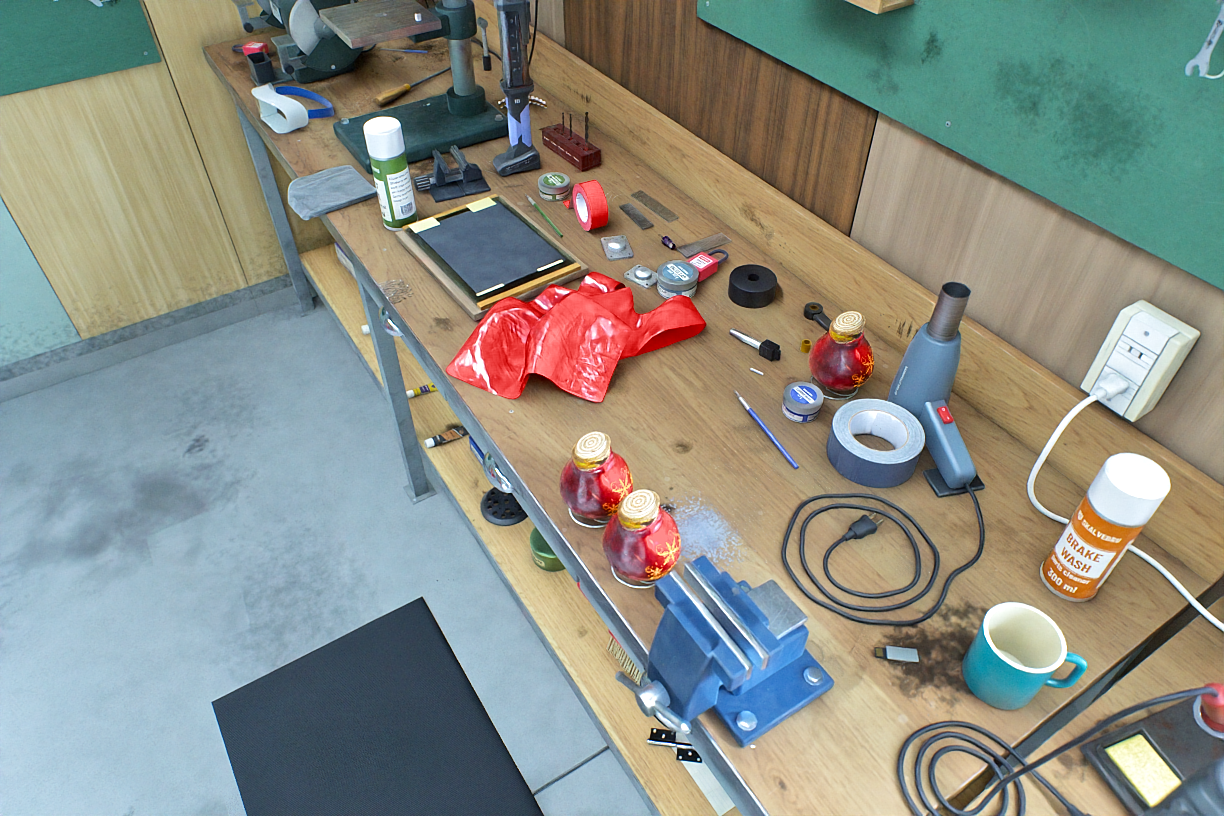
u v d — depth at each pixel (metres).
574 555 1.072
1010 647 0.960
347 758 1.764
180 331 2.705
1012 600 1.021
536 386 1.294
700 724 0.912
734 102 1.490
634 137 1.776
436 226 1.560
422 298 1.453
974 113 1.074
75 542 2.165
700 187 1.640
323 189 1.700
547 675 1.898
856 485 1.151
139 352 2.672
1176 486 1.025
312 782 1.729
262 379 2.602
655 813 1.508
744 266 1.456
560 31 1.912
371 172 1.745
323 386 2.578
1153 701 0.709
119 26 2.116
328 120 1.929
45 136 2.182
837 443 1.147
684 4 1.505
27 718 1.832
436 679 1.889
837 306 1.431
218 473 2.330
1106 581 1.040
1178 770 0.852
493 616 2.006
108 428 2.455
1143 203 0.936
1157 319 0.959
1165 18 0.848
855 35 1.187
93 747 1.786
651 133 1.715
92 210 2.349
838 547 1.078
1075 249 1.043
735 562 1.062
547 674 1.900
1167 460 1.023
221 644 1.957
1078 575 0.989
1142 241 0.953
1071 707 1.260
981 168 1.113
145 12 2.139
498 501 1.985
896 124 1.204
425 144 1.777
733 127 1.519
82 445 2.407
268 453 2.382
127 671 1.909
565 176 1.684
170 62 2.236
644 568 0.986
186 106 2.321
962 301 1.069
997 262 1.147
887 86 1.174
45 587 2.069
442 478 2.051
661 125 1.674
